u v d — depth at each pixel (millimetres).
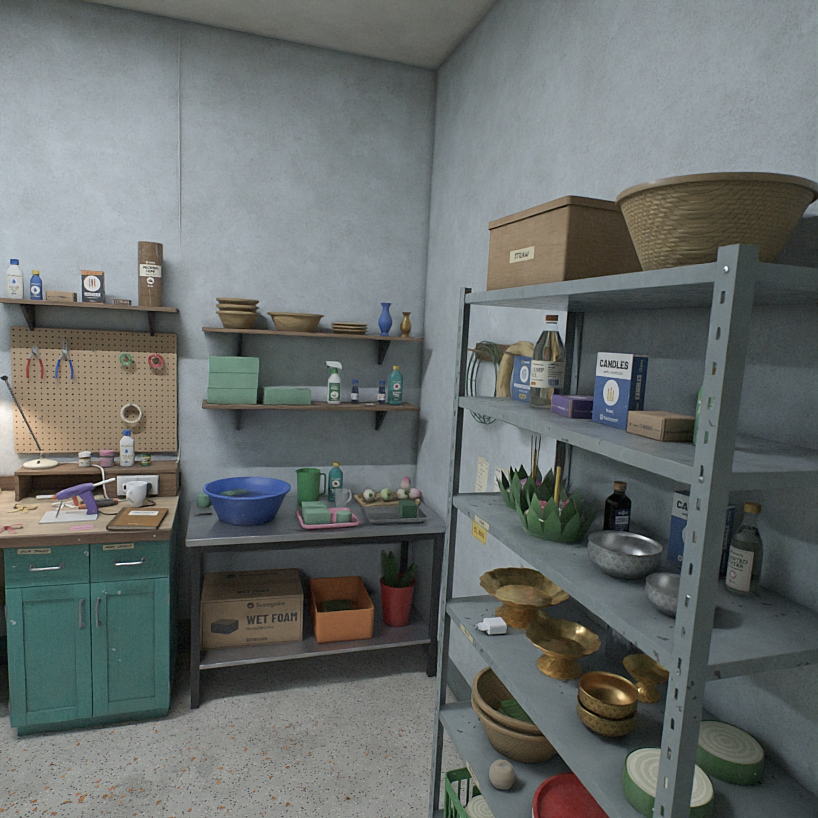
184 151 2829
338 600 3147
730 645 977
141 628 2450
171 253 2873
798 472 913
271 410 3121
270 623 2797
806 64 1159
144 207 2811
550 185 2052
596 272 1383
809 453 1077
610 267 1394
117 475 2746
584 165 1862
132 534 2336
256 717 2595
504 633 1673
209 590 2810
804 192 998
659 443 1102
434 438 3129
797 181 968
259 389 3088
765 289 928
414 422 3371
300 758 2361
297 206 3018
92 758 2303
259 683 2844
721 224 1006
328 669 2991
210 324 2971
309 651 2773
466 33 2739
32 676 2349
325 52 2956
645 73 1598
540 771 1654
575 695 1400
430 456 3185
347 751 2414
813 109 1145
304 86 2949
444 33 2749
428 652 2965
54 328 2749
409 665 3065
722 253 843
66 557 2321
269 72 2892
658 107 1550
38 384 2761
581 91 1881
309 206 3035
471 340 2682
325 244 3086
